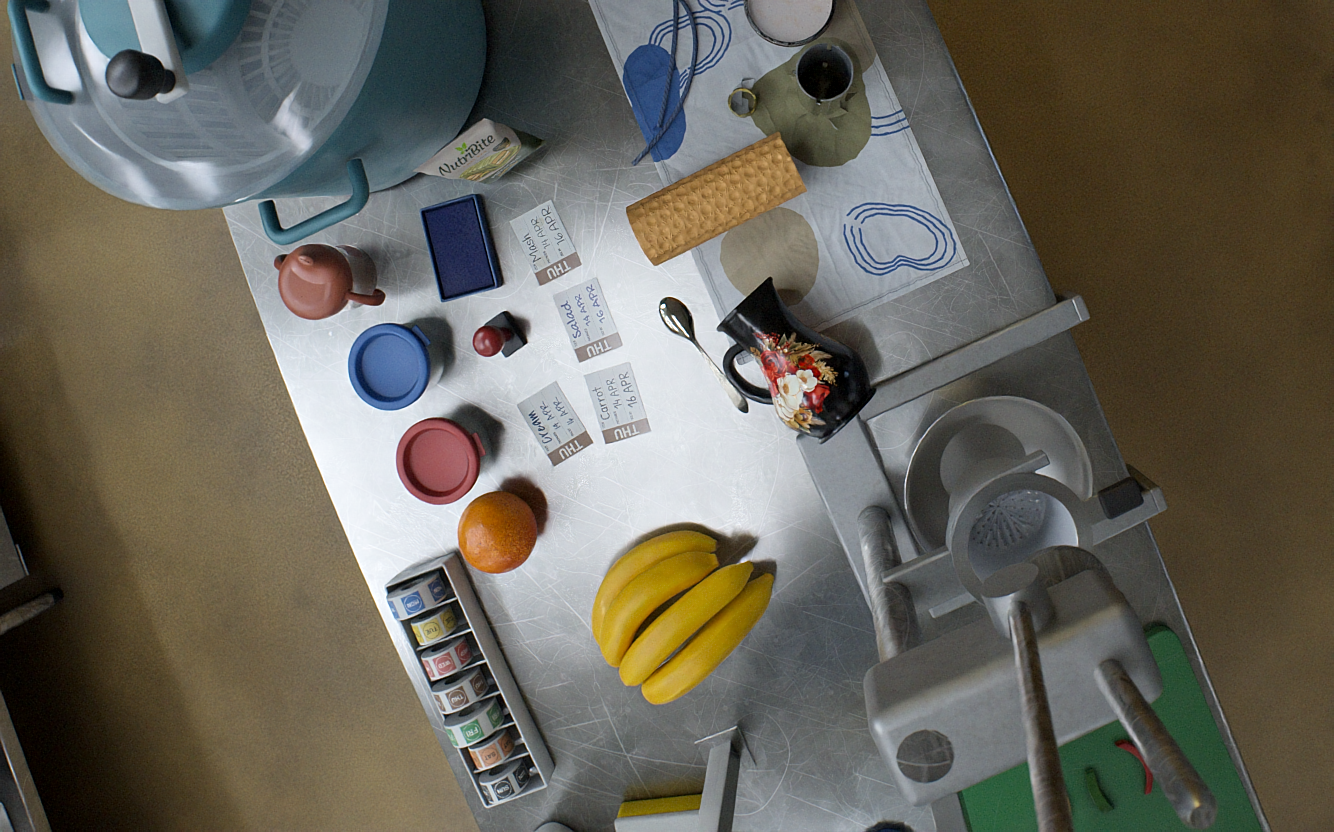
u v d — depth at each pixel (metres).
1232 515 1.774
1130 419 1.791
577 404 0.912
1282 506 1.775
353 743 1.734
